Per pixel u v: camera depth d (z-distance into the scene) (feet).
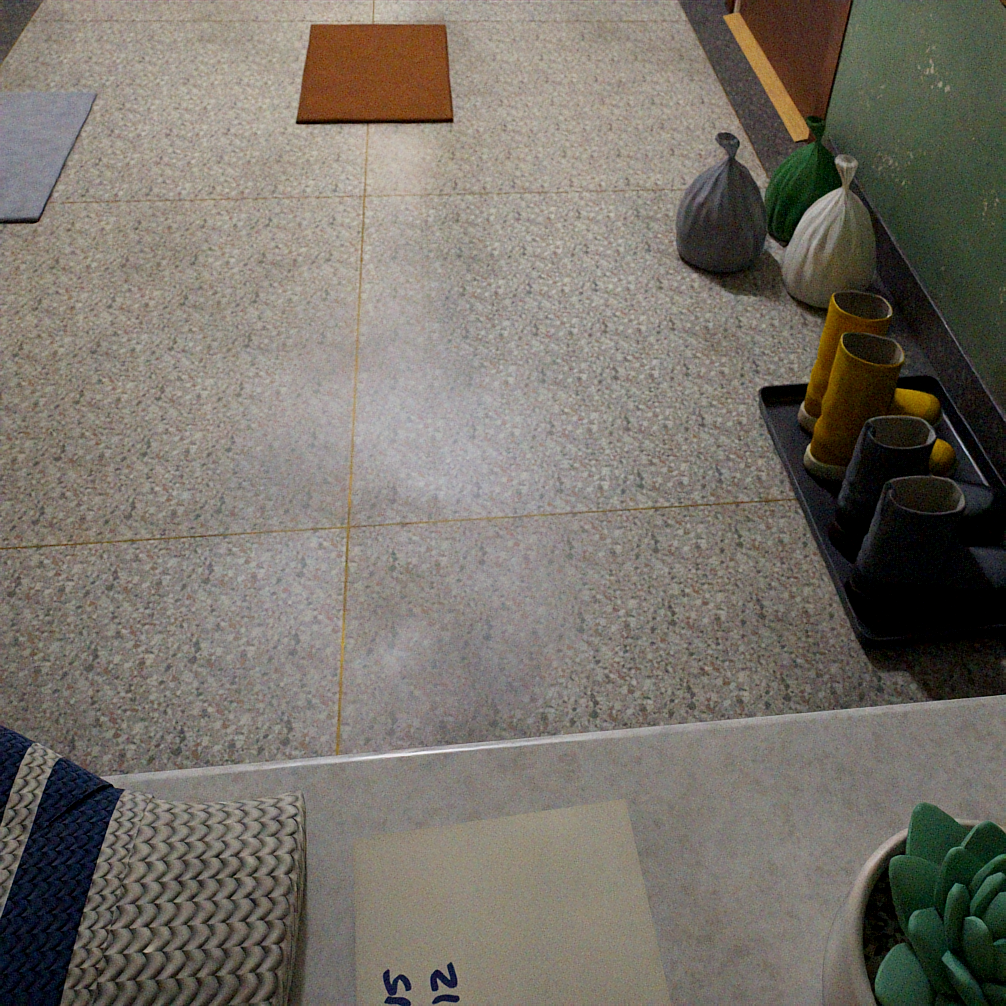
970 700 1.337
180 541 5.350
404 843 1.151
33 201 7.550
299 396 6.213
